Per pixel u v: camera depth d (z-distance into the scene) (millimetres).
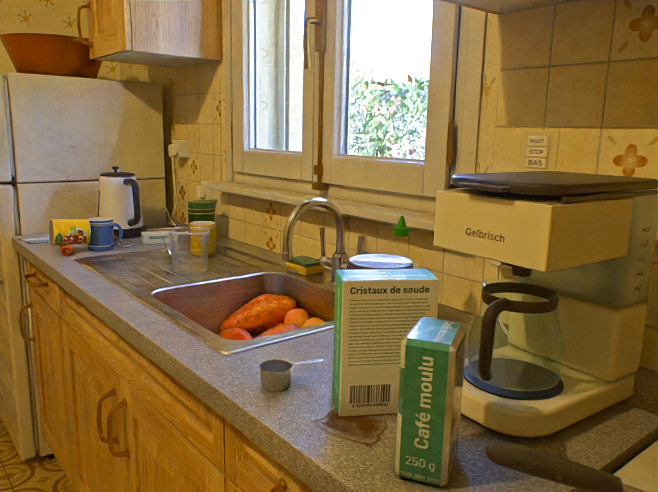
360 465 658
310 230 1651
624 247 744
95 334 1446
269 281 1540
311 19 1457
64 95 2014
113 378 1357
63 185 2061
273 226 1800
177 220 2374
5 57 2392
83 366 1580
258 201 1853
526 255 668
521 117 1089
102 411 1463
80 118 2060
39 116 1975
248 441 879
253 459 861
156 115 2234
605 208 700
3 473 2123
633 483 649
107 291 1331
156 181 2279
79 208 2109
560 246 658
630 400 837
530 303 730
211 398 859
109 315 1202
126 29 1730
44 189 2023
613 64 948
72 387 1681
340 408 765
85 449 1640
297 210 1297
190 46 1864
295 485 782
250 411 778
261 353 982
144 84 2185
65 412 1779
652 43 898
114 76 2683
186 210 2280
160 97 2233
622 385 809
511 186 674
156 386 1158
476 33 1145
